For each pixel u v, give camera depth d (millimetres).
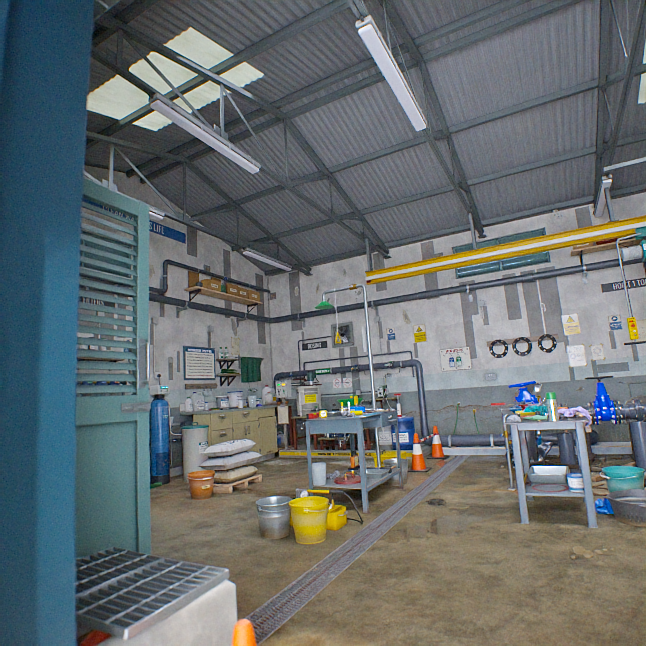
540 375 6104
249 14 3259
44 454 814
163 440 5487
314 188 6240
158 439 5462
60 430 848
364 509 3568
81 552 1669
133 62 3559
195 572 1395
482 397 6459
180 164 5768
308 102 4846
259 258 6788
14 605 727
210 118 4897
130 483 1920
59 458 838
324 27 3596
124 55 3455
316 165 5779
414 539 2863
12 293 803
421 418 6710
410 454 6099
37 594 762
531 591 2012
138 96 4124
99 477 1789
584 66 4195
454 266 5752
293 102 4856
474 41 3959
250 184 6221
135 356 2039
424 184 6008
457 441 6237
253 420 6745
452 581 2194
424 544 2756
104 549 1759
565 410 3140
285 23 3451
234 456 4906
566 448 4741
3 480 744
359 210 6612
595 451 5353
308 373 7644
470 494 3921
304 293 8241
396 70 2979
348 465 5960
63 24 966
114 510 1828
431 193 6073
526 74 4325
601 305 5824
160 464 5416
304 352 8092
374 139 5307
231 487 4700
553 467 3497
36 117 886
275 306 8543
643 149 5118
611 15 3709
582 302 5943
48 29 931
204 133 3506
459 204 6379
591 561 2276
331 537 3022
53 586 789
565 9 3702
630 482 3142
